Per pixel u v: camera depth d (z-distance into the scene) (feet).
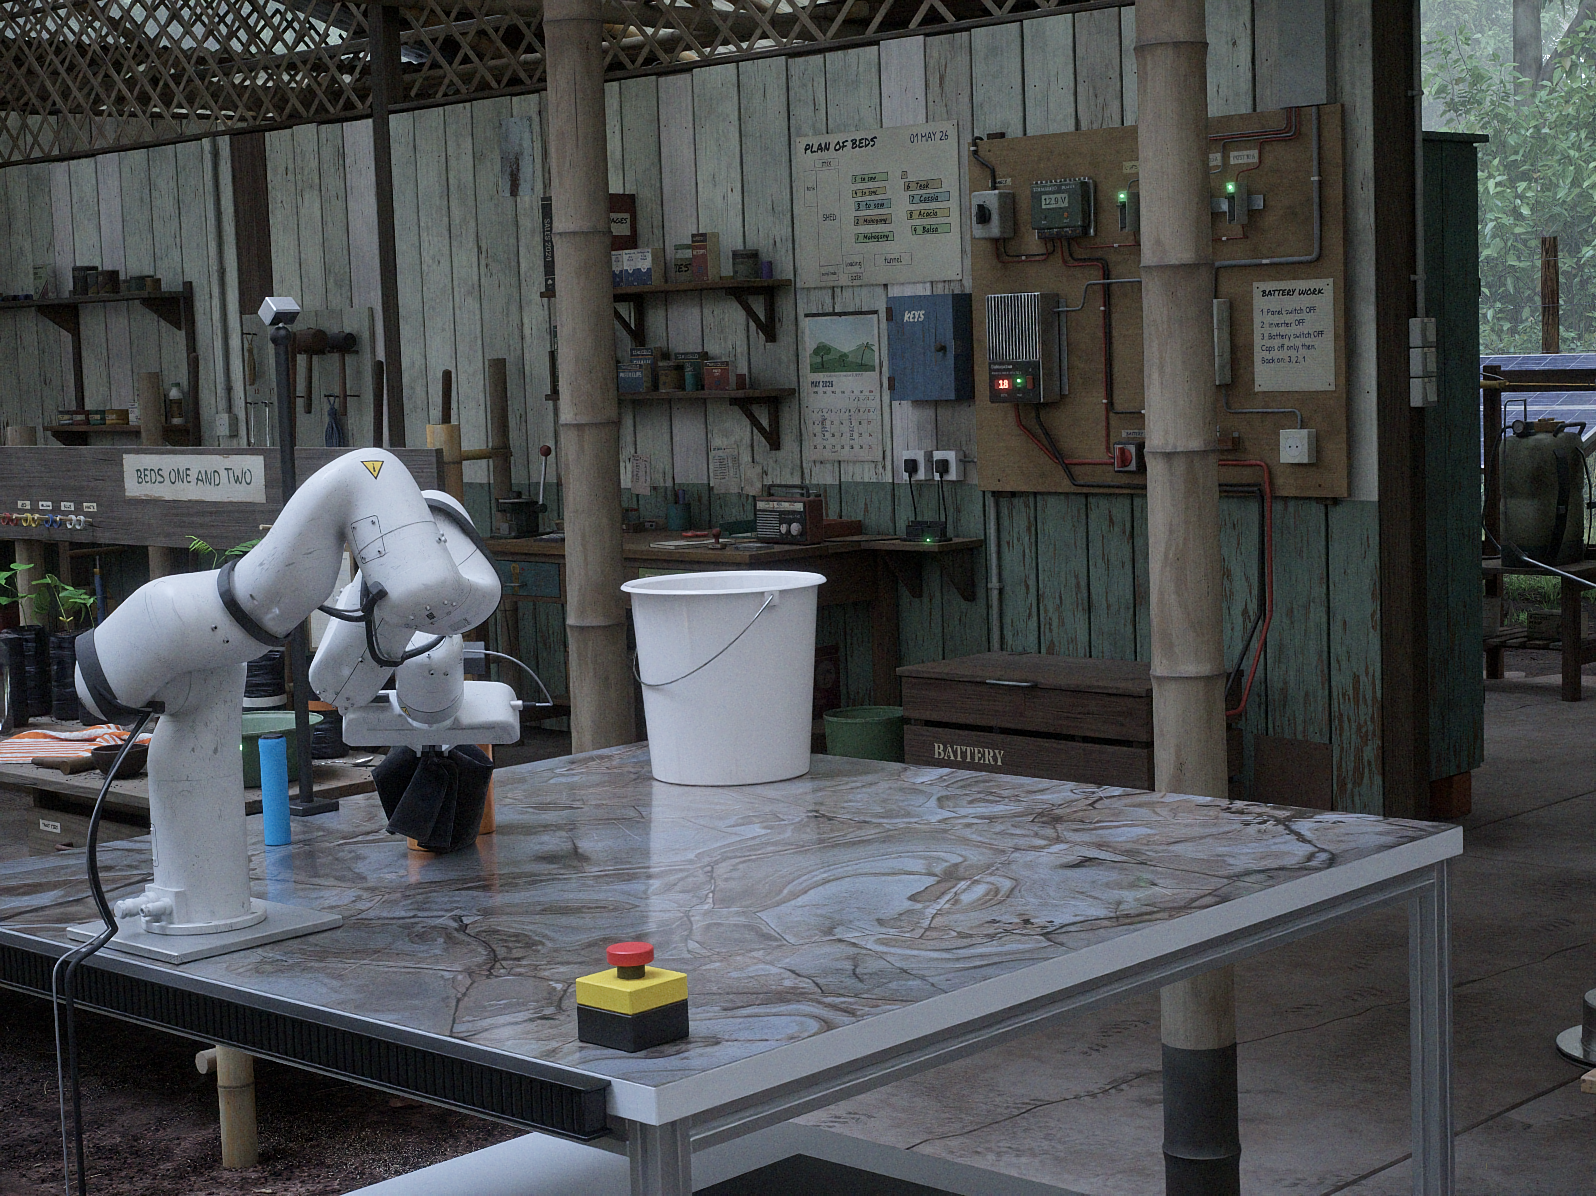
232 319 32.818
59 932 8.887
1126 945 8.286
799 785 11.272
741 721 11.273
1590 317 61.209
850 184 25.219
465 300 29.533
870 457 25.373
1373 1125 14.317
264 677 15.751
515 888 9.336
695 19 26.644
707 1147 6.974
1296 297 21.648
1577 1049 15.421
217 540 16.661
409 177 30.031
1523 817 22.892
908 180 24.694
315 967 8.240
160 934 8.622
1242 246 21.980
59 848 15.083
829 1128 14.626
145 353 34.301
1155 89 11.800
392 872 9.706
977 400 24.186
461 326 29.628
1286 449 21.712
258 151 32.077
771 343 26.193
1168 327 11.883
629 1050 7.108
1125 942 8.281
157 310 33.307
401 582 8.077
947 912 8.692
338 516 8.158
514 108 28.615
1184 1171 12.285
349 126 30.734
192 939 8.529
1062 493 23.771
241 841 8.728
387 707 9.603
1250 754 22.596
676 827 10.399
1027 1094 15.137
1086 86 23.139
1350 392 21.548
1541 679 31.444
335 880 9.597
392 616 8.130
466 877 9.563
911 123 24.614
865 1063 7.432
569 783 11.543
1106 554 23.486
